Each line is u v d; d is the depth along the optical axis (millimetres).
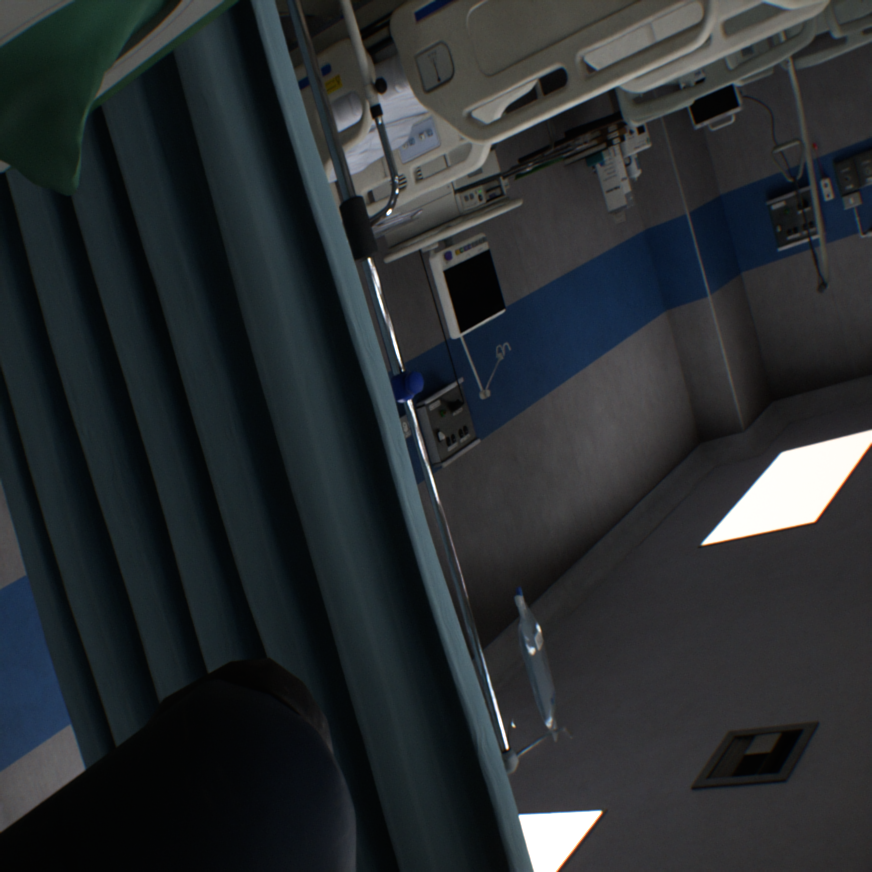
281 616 1927
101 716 2371
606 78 2946
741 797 3597
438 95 3252
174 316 1891
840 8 6473
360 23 3485
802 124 6656
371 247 2122
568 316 6438
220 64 1741
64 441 2229
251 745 61
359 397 1870
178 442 2017
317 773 63
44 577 2335
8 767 3688
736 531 5901
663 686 4604
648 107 5139
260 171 1763
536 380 6121
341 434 1813
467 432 5536
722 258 7293
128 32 354
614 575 6108
